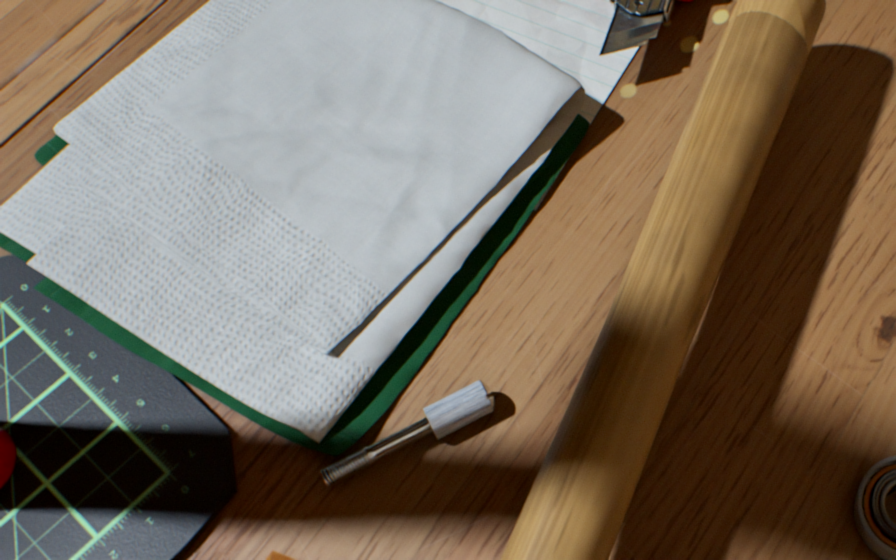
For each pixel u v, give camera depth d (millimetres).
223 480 287
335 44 353
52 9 374
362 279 308
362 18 355
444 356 310
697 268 278
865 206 336
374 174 329
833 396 304
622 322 268
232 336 305
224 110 340
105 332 307
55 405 298
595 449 251
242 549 282
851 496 290
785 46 312
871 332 314
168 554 278
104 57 364
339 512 287
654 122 351
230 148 333
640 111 353
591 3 375
